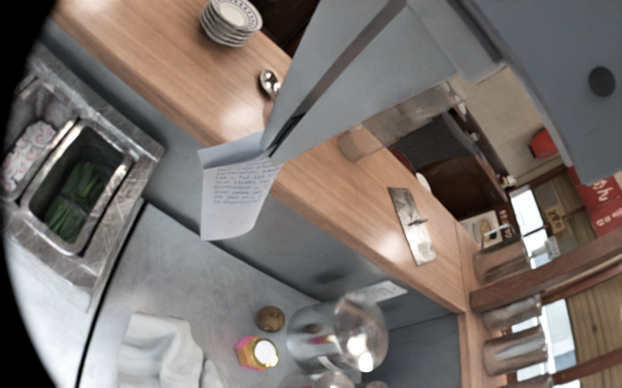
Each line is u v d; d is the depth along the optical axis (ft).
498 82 8.788
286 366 1.842
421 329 2.658
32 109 0.818
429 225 2.459
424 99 9.528
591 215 8.277
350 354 1.698
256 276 2.014
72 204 1.048
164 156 1.372
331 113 0.382
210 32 1.313
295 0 7.365
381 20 0.301
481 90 9.076
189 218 1.737
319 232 1.737
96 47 0.844
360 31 0.302
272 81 1.630
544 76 0.180
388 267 1.847
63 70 0.876
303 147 0.446
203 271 1.719
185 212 1.696
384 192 2.106
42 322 0.796
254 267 2.102
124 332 1.160
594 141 0.174
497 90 8.999
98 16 0.838
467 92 9.188
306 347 1.819
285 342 1.936
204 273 1.718
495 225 9.589
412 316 2.596
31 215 0.664
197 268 1.695
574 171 9.533
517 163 11.111
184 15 1.280
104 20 0.864
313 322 1.854
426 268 2.115
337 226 1.583
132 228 1.905
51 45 0.834
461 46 0.238
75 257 0.788
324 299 2.404
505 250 2.732
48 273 0.677
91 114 1.005
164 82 1.065
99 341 1.021
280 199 1.453
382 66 0.307
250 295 1.908
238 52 1.522
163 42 1.118
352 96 0.350
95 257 0.830
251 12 1.469
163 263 1.527
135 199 1.060
